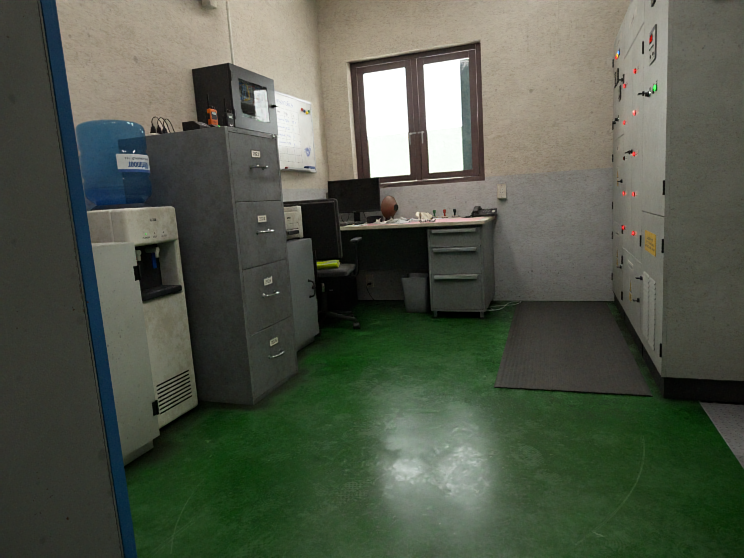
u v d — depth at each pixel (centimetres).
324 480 177.6
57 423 46.4
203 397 258.5
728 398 218.1
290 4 417.6
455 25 426.7
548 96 412.2
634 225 295.5
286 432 217.0
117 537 52.6
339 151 478.0
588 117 405.1
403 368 288.5
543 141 418.8
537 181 425.2
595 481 166.4
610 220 411.9
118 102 251.6
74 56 228.8
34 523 44.3
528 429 205.5
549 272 433.8
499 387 250.6
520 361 285.3
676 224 212.9
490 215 421.7
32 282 44.3
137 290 198.9
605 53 394.2
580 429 202.6
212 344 251.3
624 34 327.5
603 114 401.4
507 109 423.9
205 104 303.4
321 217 355.3
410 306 424.6
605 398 230.4
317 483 176.0
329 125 477.1
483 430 207.1
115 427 52.7
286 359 279.6
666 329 220.7
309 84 448.4
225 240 239.1
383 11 444.1
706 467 170.3
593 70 398.7
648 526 143.0
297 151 423.5
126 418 193.1
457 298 391.3
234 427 225.3
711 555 130.5
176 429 227.2
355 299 465.5
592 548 135.8
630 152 298.7
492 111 428.0
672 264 215.8
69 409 47.6
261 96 345.1
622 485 163.2
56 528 46.2
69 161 48.1
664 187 212.0
